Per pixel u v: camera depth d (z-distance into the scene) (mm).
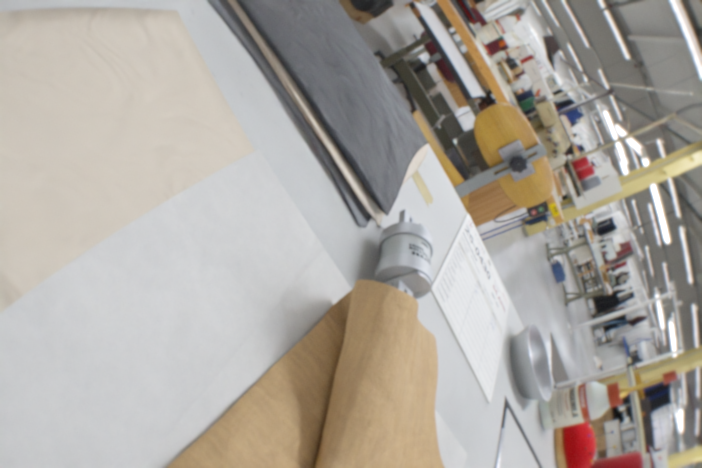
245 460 100
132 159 114
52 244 85
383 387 125
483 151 1095
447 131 2006
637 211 12376
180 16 154
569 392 355
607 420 3172
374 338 127
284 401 122
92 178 101
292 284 154
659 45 10506
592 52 14168
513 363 331
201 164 138
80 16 109
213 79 158
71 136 98
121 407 85
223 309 124
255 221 150
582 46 14240
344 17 278
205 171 138
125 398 87
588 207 4397
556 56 1443
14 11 85
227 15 178
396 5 4219
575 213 4502
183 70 145
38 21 93
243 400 113
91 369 82
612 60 13927
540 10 13396
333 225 192
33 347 72
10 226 76
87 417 76
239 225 143
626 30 12995
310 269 165
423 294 197
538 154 1045
